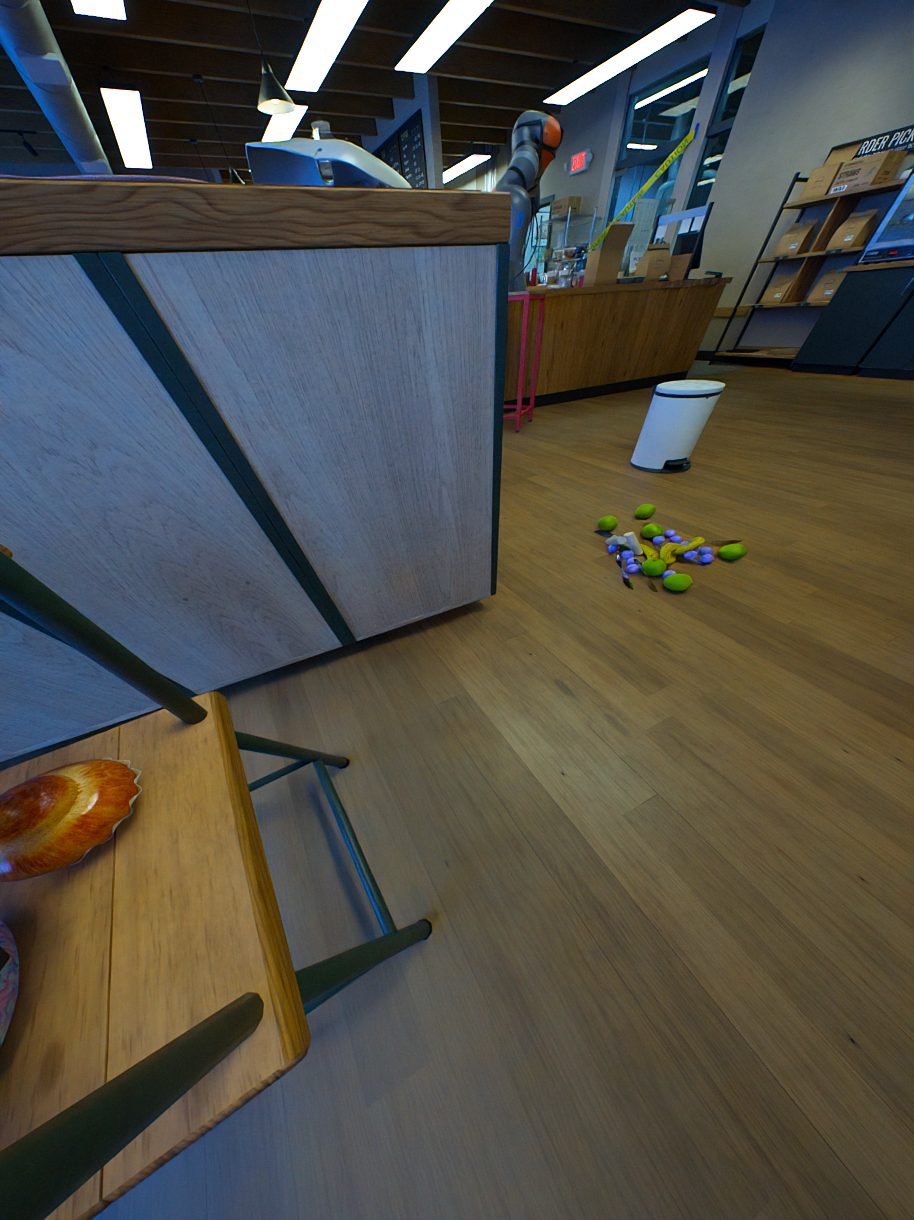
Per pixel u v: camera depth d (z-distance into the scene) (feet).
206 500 1.605
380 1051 1.406
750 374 11.762
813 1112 1.245
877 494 4.745
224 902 0.763
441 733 2.447
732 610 3.207
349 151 1.102
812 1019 1.402
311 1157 1.237
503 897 1.749
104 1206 0.510
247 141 15.470
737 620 3.106
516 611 3.375
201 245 1.063
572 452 6.809
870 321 9.782
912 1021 1.383
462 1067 1.364
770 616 3.120
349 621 2.655
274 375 1.373
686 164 12.669
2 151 15.202
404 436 1.773
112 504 1.463
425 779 2.213
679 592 3.443
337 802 1.753
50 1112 0.569
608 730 2.390
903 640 2.826
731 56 10.822
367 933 1.677
